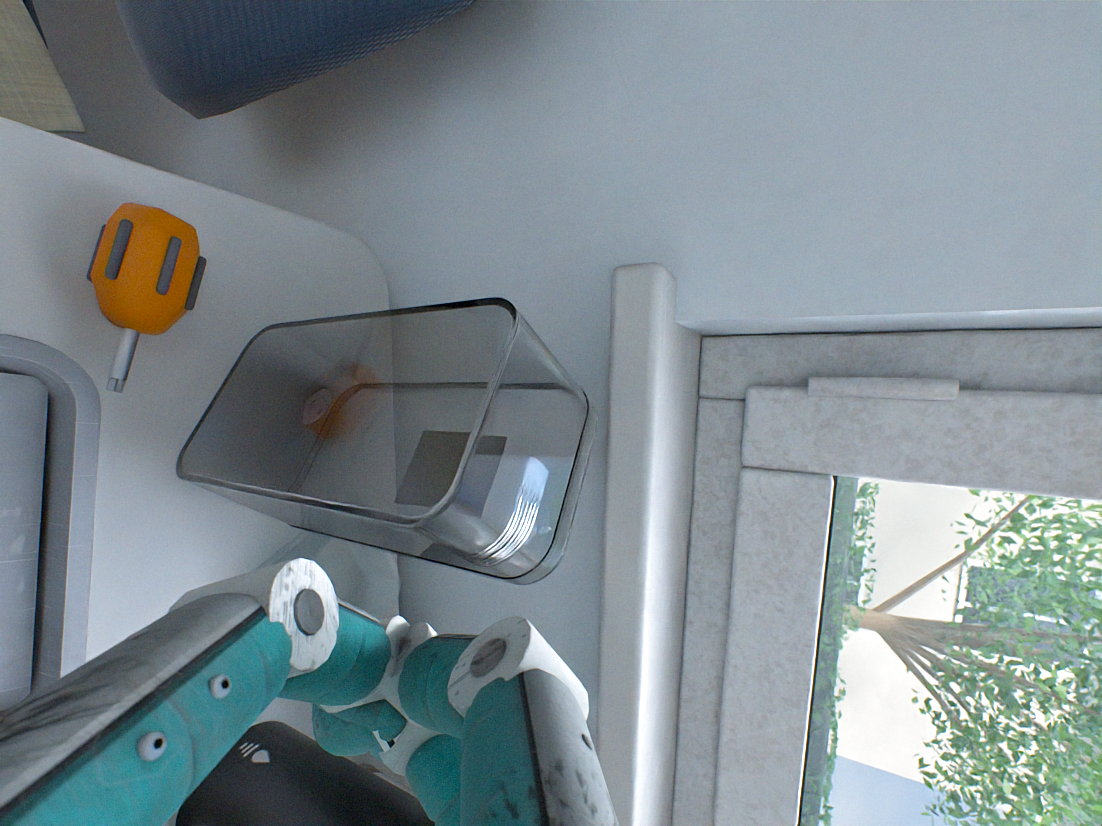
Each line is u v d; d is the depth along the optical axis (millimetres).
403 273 385
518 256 334
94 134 587
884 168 234
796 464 333
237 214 264
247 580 71
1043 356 284
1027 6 205
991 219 218
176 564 251
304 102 413
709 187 272
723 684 381
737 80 259
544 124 313
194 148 495
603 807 54
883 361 321
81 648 181
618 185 296
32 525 174
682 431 338
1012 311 223
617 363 269
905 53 225
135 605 236
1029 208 212
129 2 309
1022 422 276
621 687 293
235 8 281
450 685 78
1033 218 212
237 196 264
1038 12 203
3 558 169
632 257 297
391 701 96
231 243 262
